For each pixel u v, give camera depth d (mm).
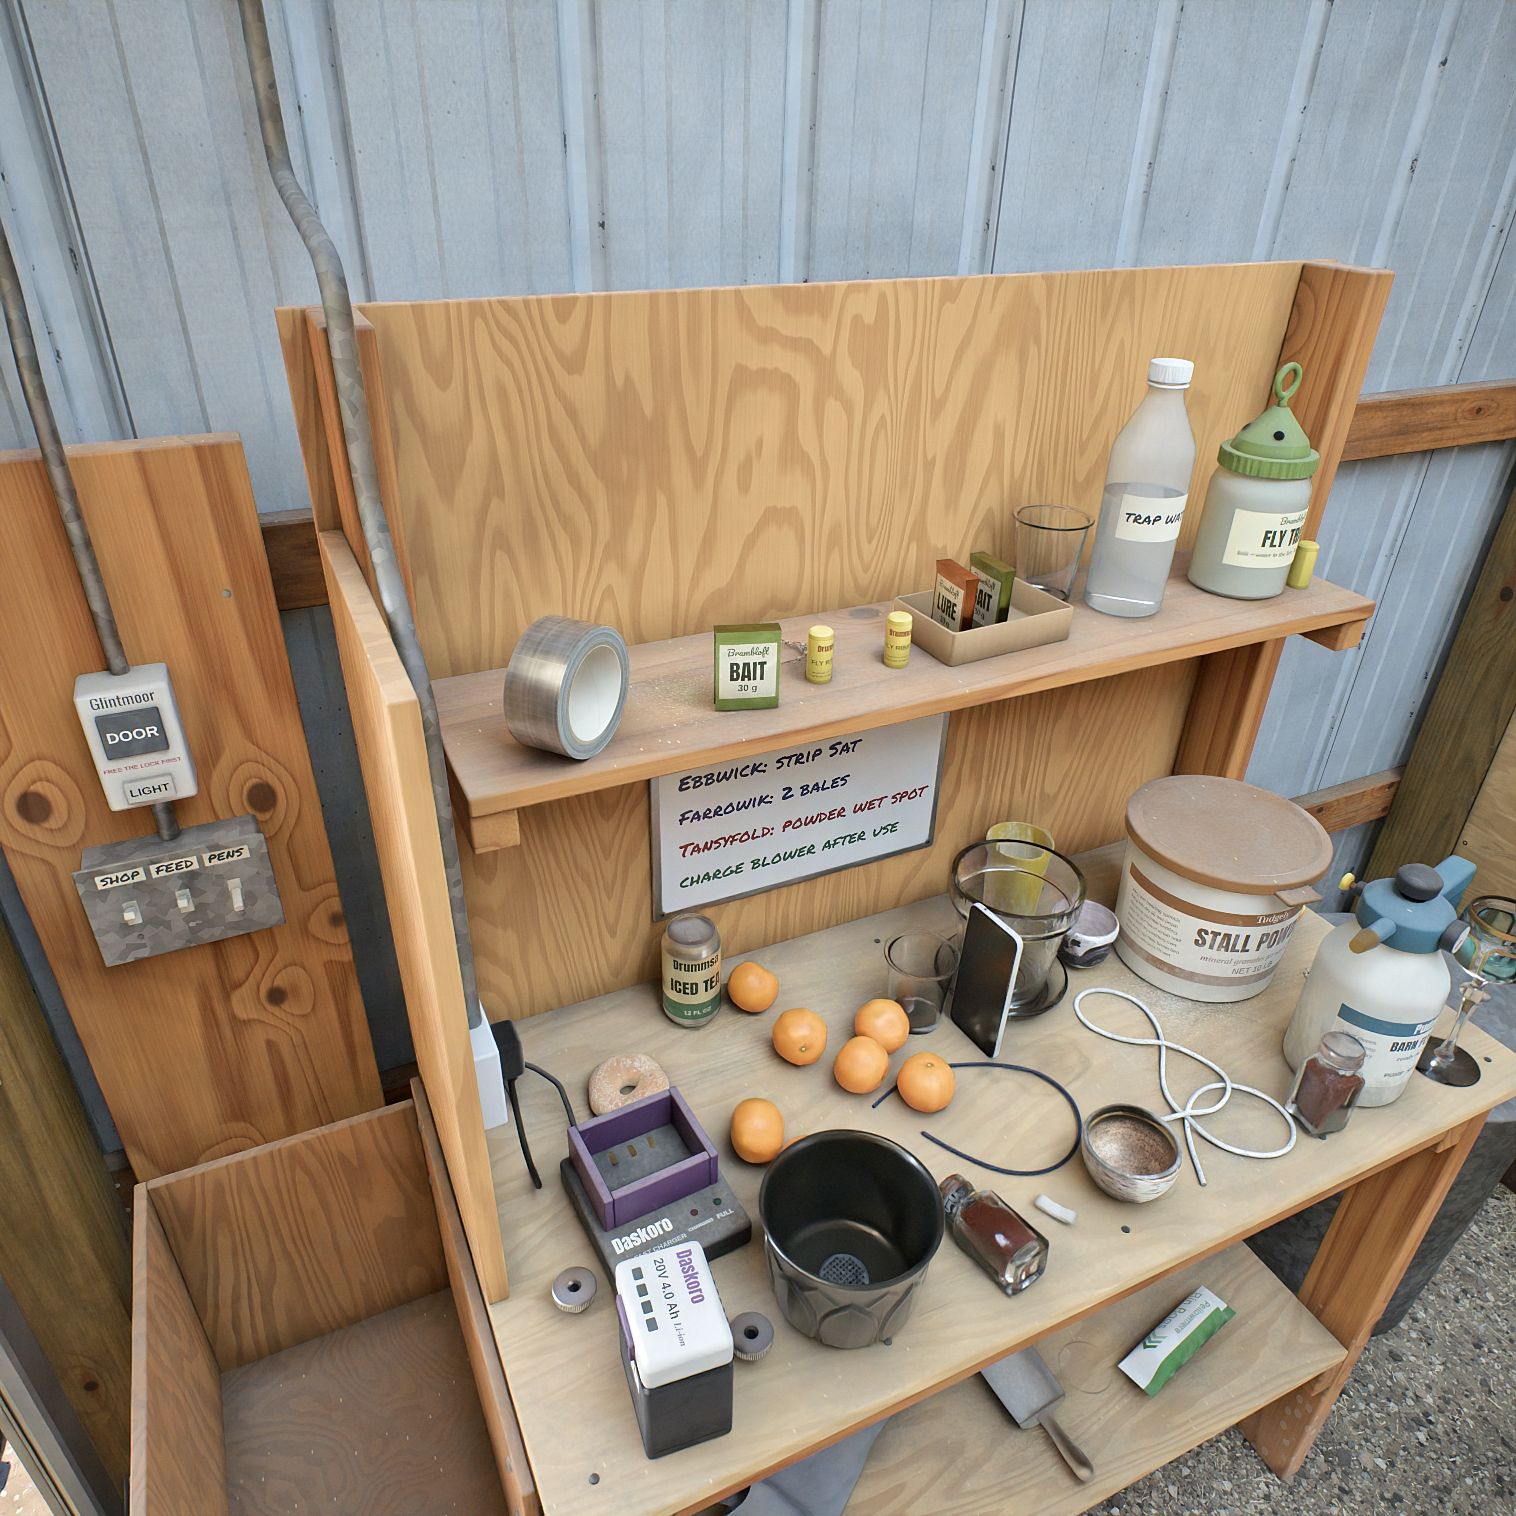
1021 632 1062
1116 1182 1006
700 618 1089
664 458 992
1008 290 1061
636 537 1018
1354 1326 1444
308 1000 1243
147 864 1031
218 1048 1222
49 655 956
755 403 1005
